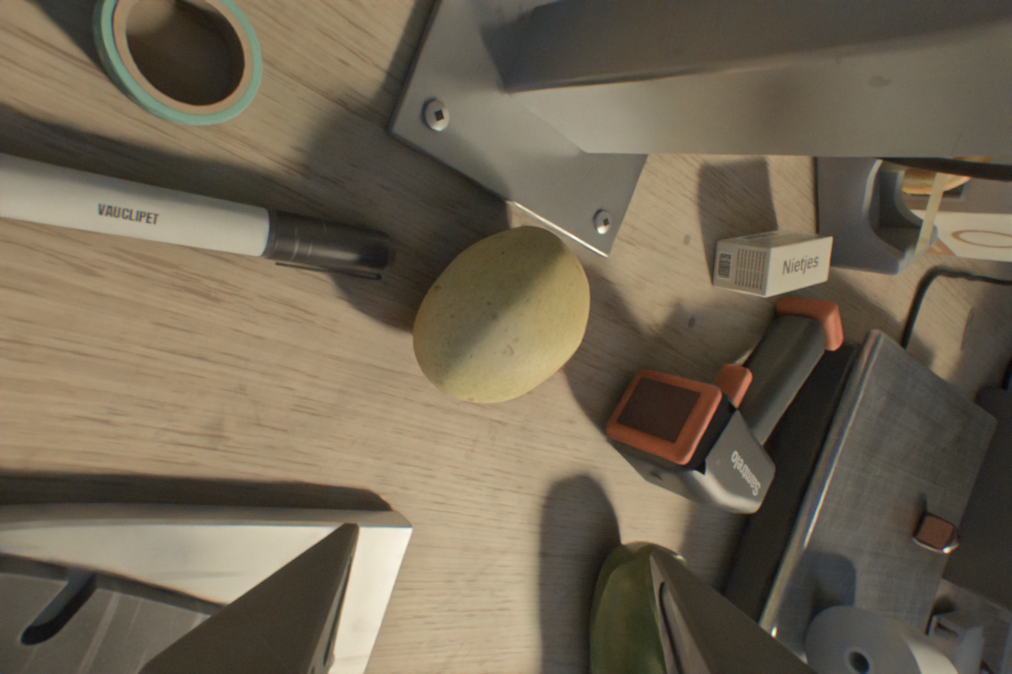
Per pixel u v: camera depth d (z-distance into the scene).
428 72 0.253
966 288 0.689
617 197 0.334
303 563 0.142
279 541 0.247
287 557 0.251
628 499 0.407
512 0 0.270
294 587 0.133
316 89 0.234
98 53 0.193
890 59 0.161
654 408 0.349
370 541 0.273
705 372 0.430
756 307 0.451
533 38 0.270
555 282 0.254
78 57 0.193
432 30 0.251
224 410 0.239
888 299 0.581
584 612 0.404
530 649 0.379
